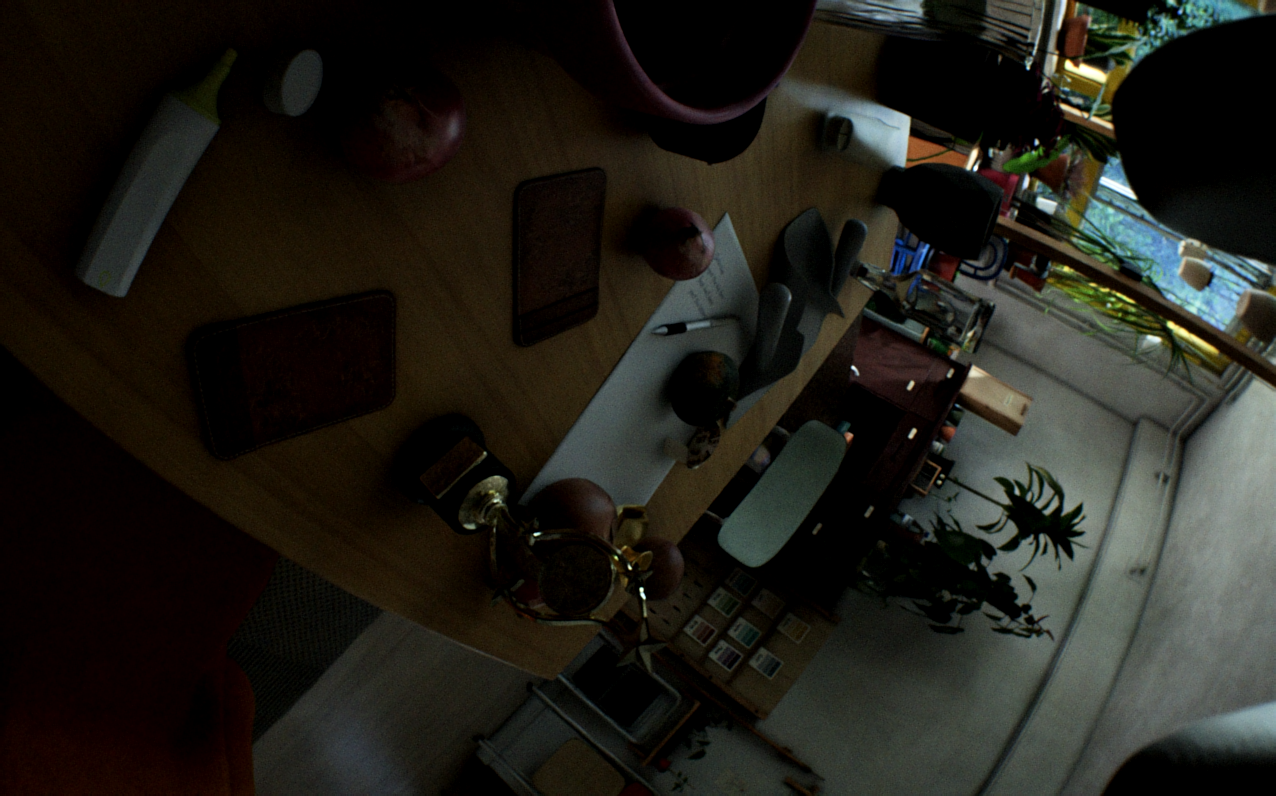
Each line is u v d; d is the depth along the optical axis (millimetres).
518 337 352
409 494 334
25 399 312
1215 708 987
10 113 102
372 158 196
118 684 420
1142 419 2580
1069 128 1852
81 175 135
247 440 237
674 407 524
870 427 3096
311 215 221
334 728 1543
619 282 408
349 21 189
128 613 442
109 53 123
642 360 479
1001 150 565
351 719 1595
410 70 197
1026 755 1798
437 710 1997
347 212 234
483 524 330
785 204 547
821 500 2595
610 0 136
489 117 266
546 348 382
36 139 114
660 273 392
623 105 191
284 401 247
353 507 313
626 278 412
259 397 235
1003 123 529
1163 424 2485
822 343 844
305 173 209
